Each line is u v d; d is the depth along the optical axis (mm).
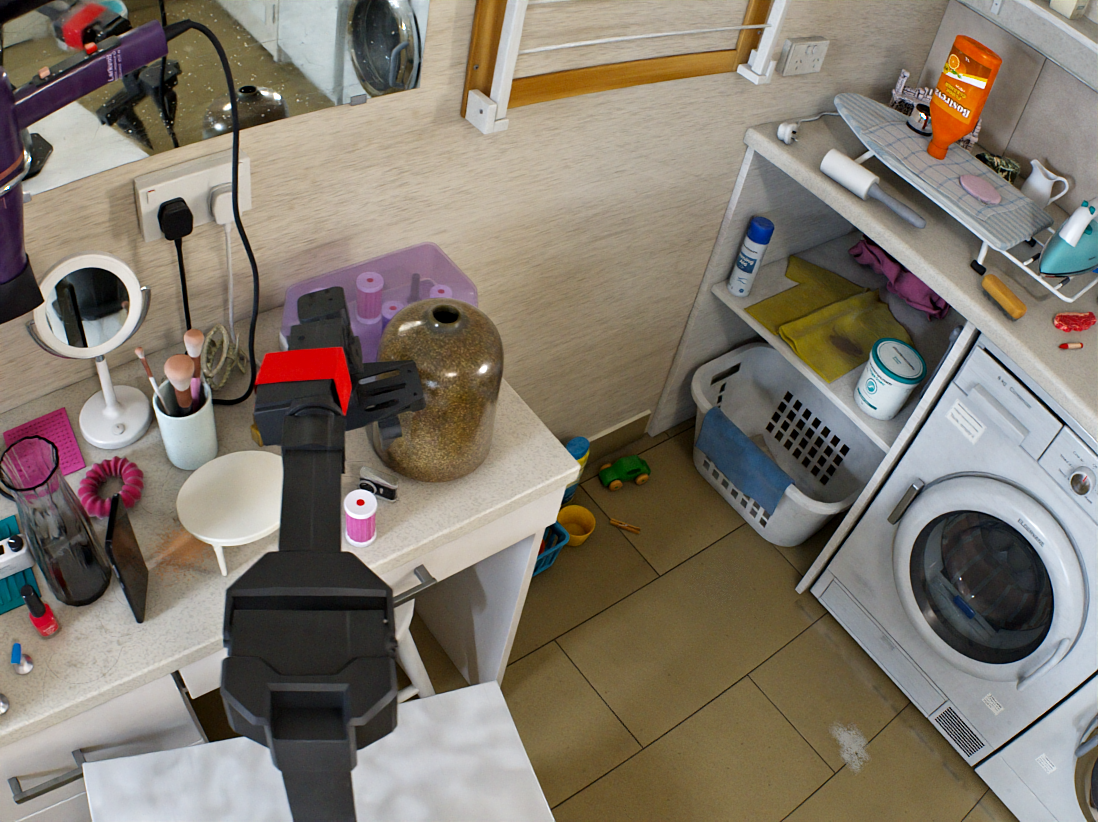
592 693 1739
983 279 1340
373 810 801
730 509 2129
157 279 1032
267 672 442
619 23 1214
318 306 813
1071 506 1318
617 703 1731
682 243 1744
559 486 1094
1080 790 1380
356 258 1236
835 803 1626
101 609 840
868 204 1480
